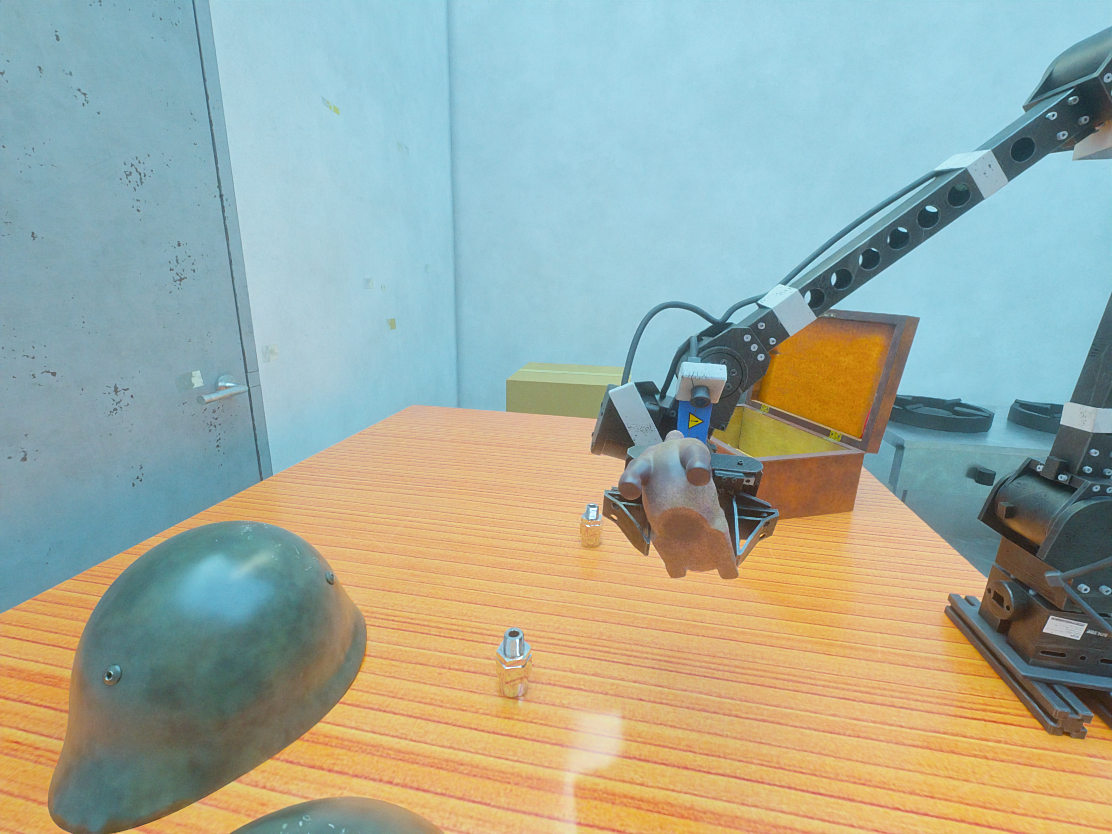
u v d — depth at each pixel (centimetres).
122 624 39.2
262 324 113.5
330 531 79.0
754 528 40.5
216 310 101.0
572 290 224.7
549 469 106.9
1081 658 48.6
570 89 204.0
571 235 218.7
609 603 63.2
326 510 85.9
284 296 120.0
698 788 40.4
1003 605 51.8
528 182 215.8
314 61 125.2
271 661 42.0
